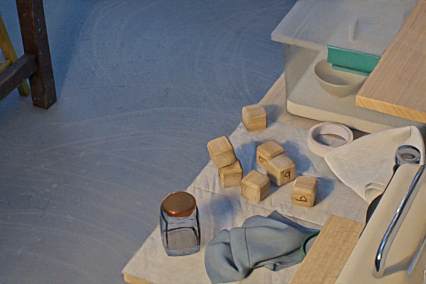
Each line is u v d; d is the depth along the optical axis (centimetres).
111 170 321.9
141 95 357.5
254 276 169.7
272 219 176.4
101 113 348.7
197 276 170.0
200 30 394.9
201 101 353.5
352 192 187.6
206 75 367.5
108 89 361.2
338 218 134.4
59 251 290.8
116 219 302.0
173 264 172.5
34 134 339.2
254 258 169.5
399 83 129.3
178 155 327.7
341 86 201.9
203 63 374.5
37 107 352.6
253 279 169.1
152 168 322.3
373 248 107.3
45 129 341.4
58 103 354.4
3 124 344.4
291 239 172.9
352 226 133.0
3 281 281.1
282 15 403.4
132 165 323.8
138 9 410.1
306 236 174.8
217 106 350.7
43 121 345.4
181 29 395.8
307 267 126.7
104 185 315.6
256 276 169.7
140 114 347.7
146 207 306.3
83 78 367.6
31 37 333.2
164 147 331.5
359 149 194.5
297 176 185.1
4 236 296.7
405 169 118.7
